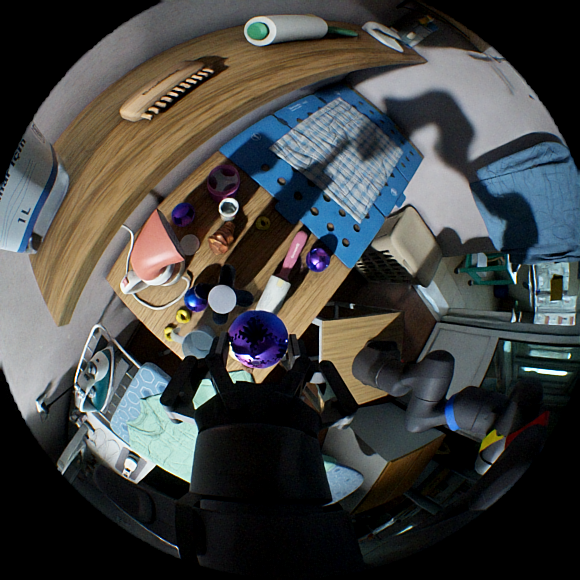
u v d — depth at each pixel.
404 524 0.864
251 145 0.533
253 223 0.541
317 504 0.054
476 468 0.127
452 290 1.970
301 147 0.572
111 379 0.387
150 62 0.096
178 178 0.484
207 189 0.508
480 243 0.853
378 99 0.661
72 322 0.337
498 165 0.371
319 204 0.583
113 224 0.112
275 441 0.079
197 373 0.157
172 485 1.048
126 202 0.111
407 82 0.479
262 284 0.544
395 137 0.694
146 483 0.937
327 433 1.499
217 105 0.125
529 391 0.118
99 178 0.098
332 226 0.600
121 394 0.713
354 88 0.678
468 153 0.554
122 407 0.399
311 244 0.581
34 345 0.144
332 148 0.601
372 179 0.638
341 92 0.635
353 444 1.145
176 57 0.106
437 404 0.389
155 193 0.436
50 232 0.080
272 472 0.061
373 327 0.776
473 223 0.812
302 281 0.572
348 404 0.127
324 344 0.719
